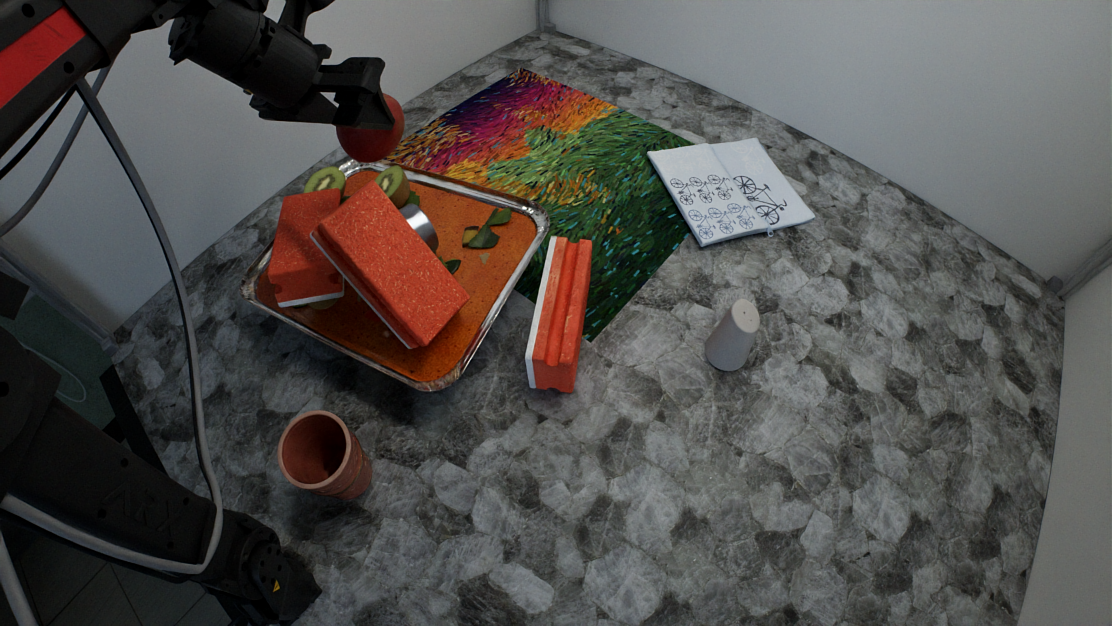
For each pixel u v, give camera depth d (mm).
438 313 463
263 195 680
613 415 501
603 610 396
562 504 452
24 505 136
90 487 180
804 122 750
